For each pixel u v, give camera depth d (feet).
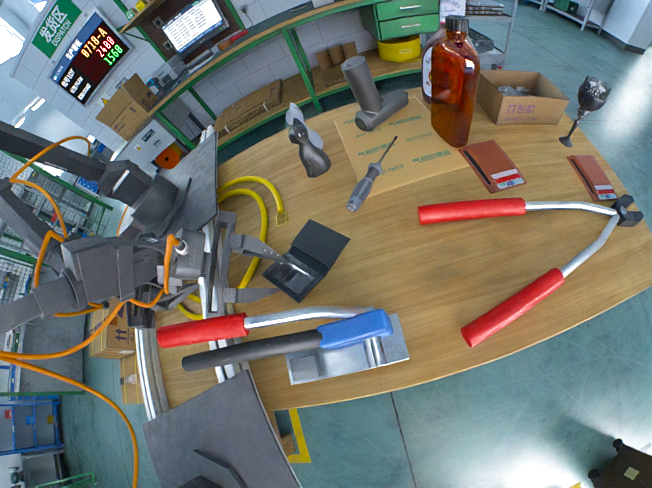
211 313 0.798
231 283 1.163
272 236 1.182
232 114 4.757
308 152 1.062
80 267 0.341
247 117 4.665
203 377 1.058
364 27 3.938
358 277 1.033
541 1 6.160
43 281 3.786
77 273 0.337
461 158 1.105
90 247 0.367
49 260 0.415
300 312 0.646
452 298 0.940
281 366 0.994
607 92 0.566
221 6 2.401
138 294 0.740
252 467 0.747
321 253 1.074
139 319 0.685
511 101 0.944
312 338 0.774
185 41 2.614
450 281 0.959
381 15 2.845
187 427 0.842
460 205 0.941
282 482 0.715
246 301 0.873
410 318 0.951
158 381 1.071
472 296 0.927
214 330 0.543
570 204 0.875
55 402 5.104
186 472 0.751
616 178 0.912
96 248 0.384
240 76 4.600
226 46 2.625
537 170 1.015
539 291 0.796
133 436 0.510
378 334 0.770
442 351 0.896
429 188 1.087
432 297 0.956
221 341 0.936
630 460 1.660
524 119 1.066
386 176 1.147
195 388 1.052
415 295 0.970
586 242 0.876
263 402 0.966
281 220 1.198
